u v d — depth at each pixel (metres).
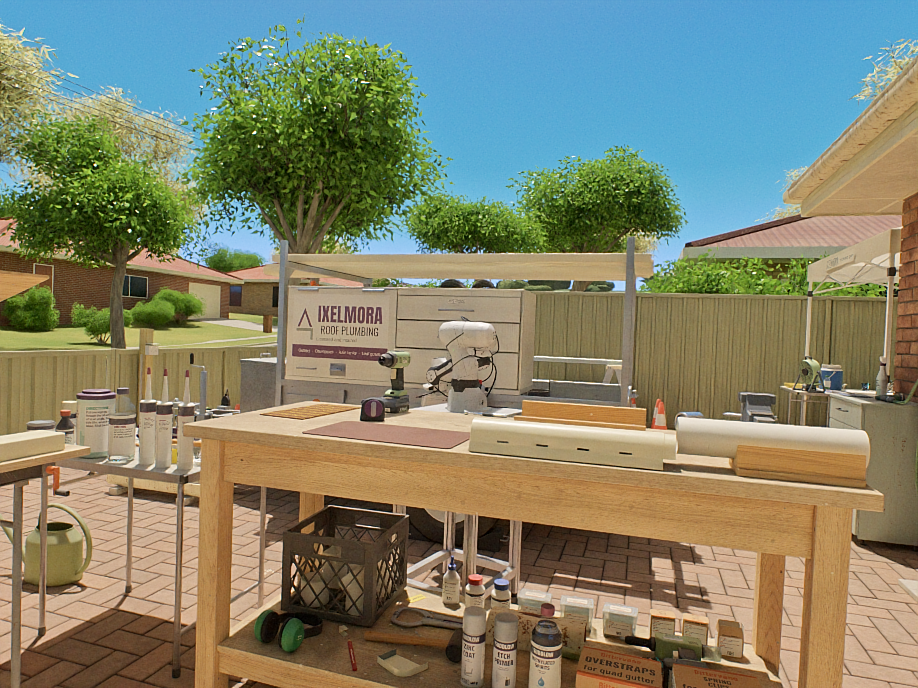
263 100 10.835
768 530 1.343
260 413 2.047
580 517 1.468
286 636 1.733
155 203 18.503
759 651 1.839
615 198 29.204
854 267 6.867
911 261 3.850
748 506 1.355
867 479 3.524
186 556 3.000
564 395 4.532
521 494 1.512
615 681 1.490
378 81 10.903
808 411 7.328
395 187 12.253
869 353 7.112
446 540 2.864
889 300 4.680
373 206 13.737
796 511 1.326
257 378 4.189
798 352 7.341
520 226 24.533
